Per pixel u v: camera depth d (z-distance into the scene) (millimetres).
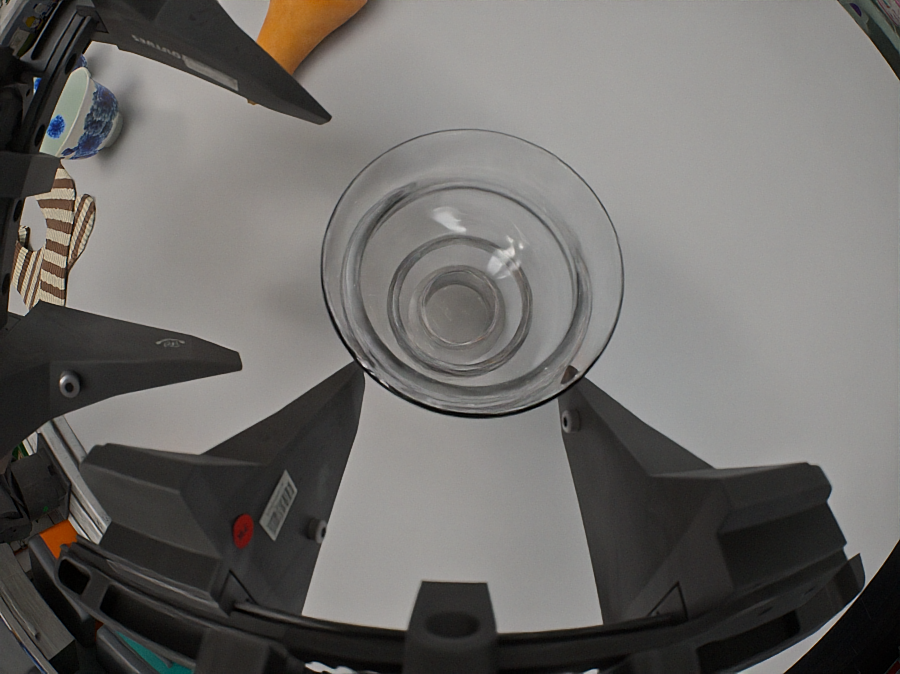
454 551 258
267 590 70
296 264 249
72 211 269
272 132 242
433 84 225
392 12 221
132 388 86
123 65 254
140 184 261
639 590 68
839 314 201
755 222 207
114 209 268
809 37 169
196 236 257
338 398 105
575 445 107
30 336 70
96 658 728
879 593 837
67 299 288
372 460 257
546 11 208
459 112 226
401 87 228
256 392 263
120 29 59
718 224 212
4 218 54
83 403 76
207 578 52
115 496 52
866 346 198
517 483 246
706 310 219
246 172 247
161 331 105
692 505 55
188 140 251
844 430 208
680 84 203
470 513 253
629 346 228
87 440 303
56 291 283
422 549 260
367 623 276
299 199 244
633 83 208
